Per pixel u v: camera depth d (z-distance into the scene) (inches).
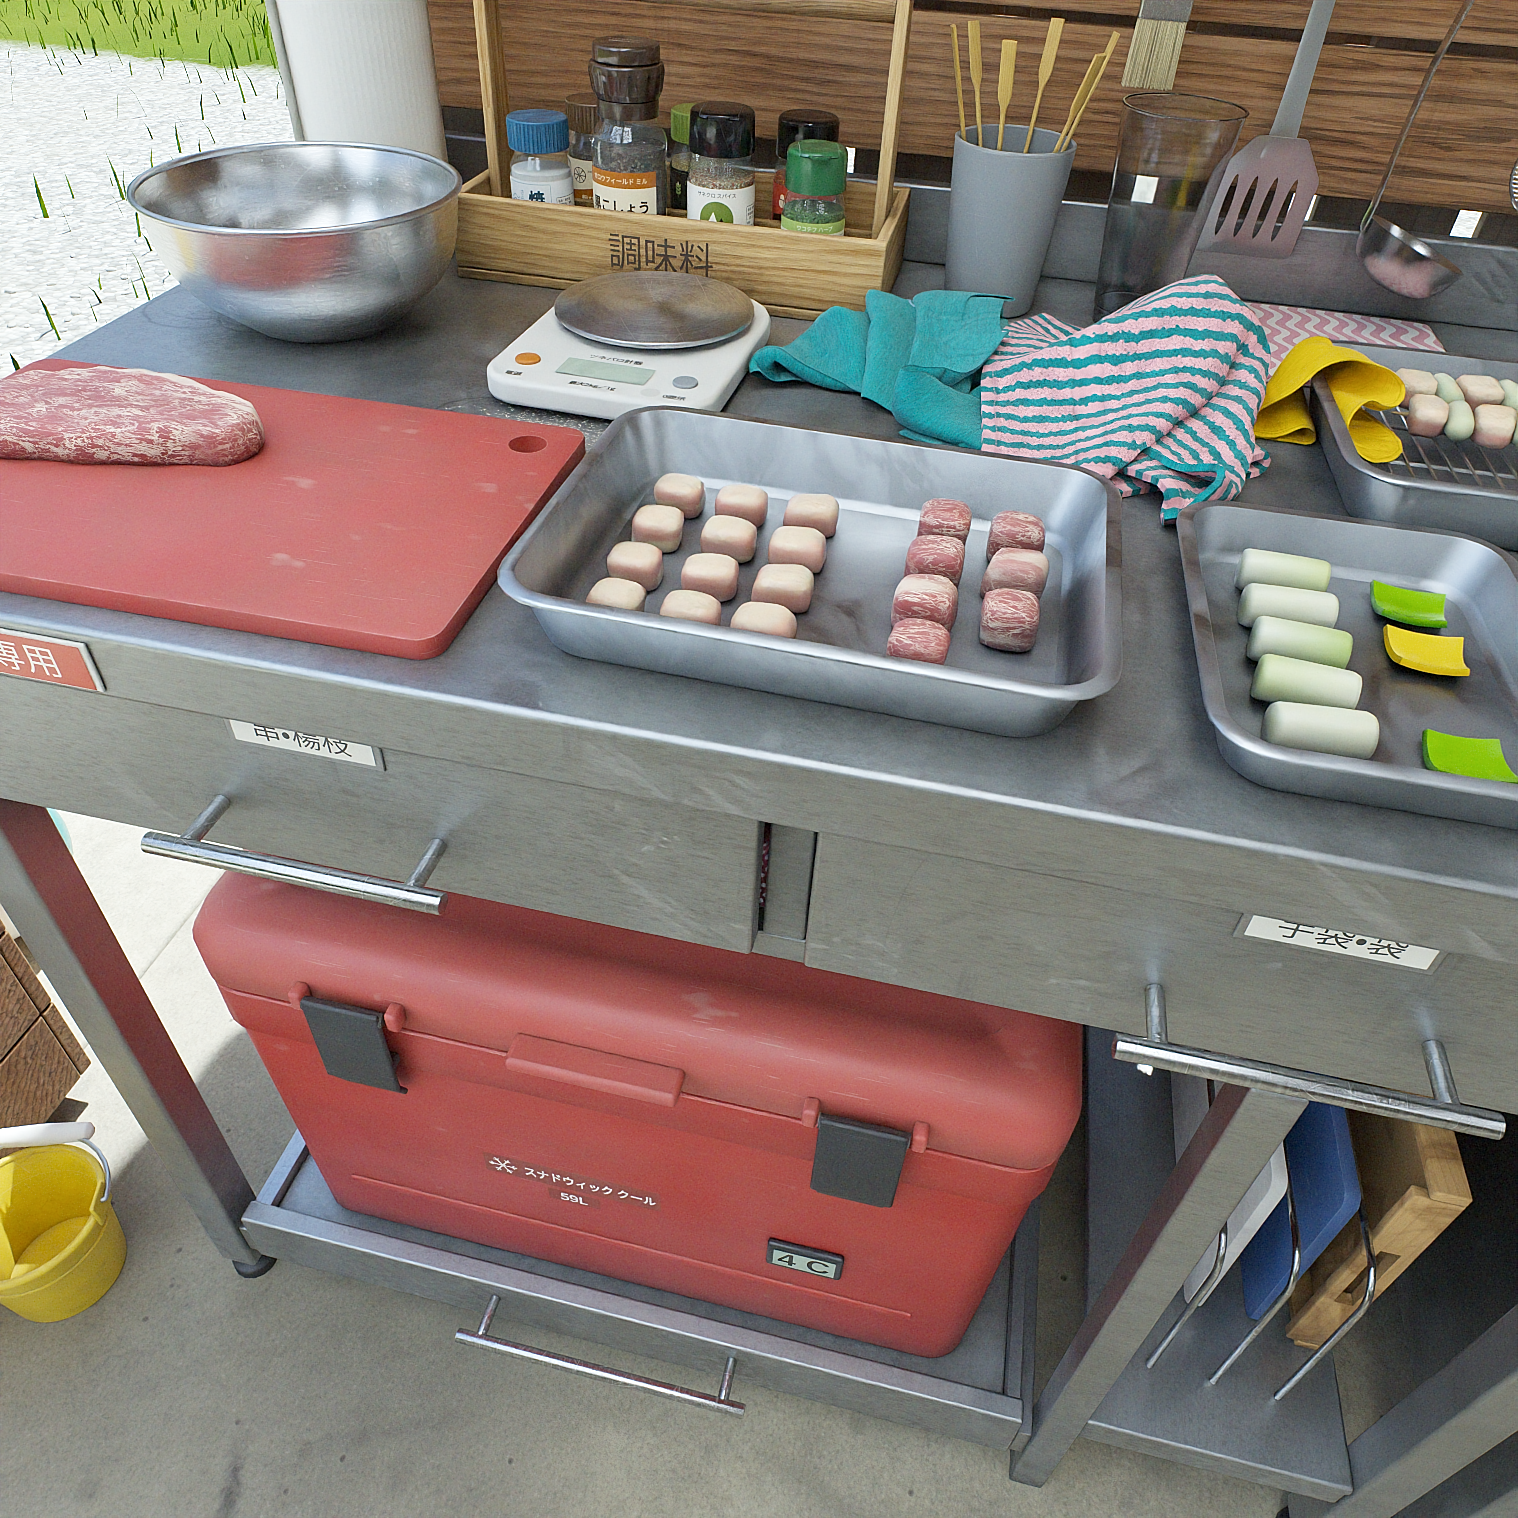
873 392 27.93
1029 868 18.40
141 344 29.34
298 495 22.87
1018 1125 27.58
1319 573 21.43
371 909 31.25
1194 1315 37.86
